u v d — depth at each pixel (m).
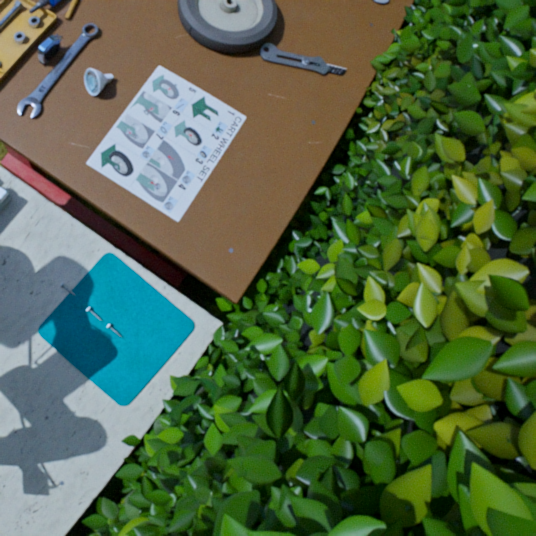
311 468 0.269
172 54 0.932
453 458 0.175
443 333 0.272
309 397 0.415
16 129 0.902
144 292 0.828
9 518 0.748
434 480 0.207
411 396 0.231
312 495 0.237
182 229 0.855
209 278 0.835
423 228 0.366
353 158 0.753
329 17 0.953
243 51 0.920
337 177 0.908
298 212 1.145
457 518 0.197
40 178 1.396
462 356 0.214
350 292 0.408
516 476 0.163
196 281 1.573
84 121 0.903
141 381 0.795
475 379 0.220
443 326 0.274
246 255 0.843
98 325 0.817
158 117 0.902
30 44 0.923
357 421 0.257
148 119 0.901
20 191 0.875
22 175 1.399
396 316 0.337
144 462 0.705
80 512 0.750
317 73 0.920
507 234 0.302
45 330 0.816
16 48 0.937
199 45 0.937
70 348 0.809
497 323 0.227
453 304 0.276
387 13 0.957
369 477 0.261
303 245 0.825
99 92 0.916
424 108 0.624
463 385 0.229
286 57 0.927
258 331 0.550
